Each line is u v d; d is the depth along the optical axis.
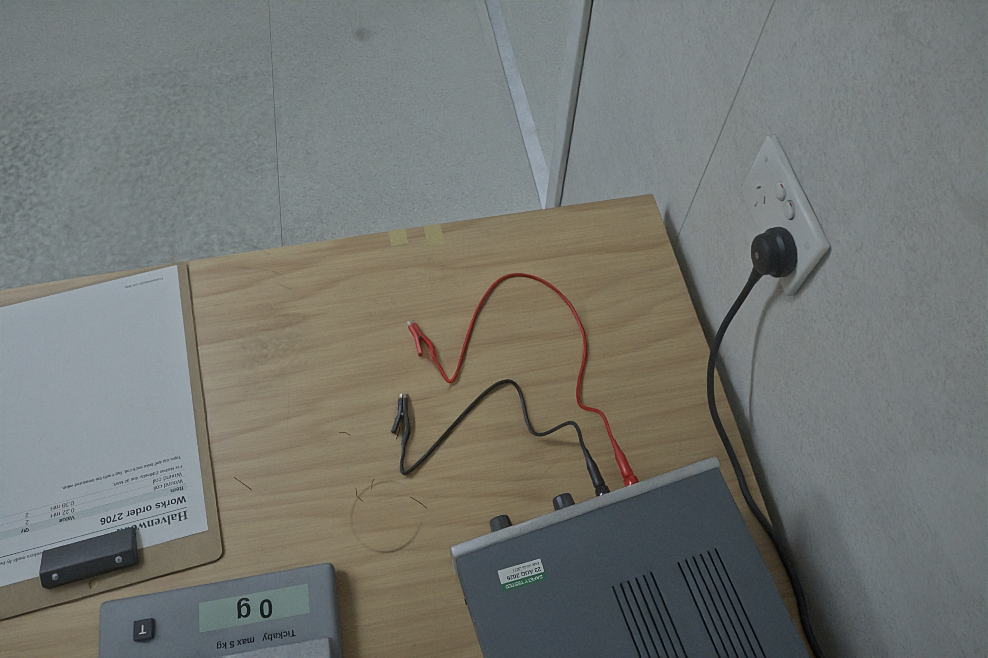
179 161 1.822
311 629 0.596
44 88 1.936
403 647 0.611
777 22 0.560
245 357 0.735
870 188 0.482
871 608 0.558
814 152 0.541
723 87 0.669
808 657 0.522
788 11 0.542
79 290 0.764
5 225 1.722
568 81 1.163
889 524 0.519
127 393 0.710
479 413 0.712
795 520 0.663
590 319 0.763
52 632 0.609
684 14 0.725
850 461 0.558
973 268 0.402
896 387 0.488
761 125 0.612
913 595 0.502
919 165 0.432
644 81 0.868
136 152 1.834
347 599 0.628
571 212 0.828
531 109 1.927
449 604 0.628
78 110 1.900
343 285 0.777
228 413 0.706
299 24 2.066
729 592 0.543
